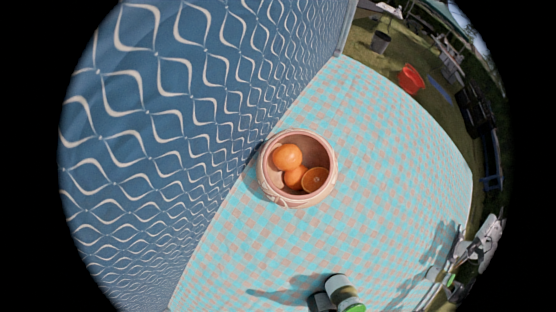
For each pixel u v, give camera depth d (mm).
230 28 102
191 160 176
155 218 137
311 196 258
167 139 120
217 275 301
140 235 107
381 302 240
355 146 408
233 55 136
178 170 158
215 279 296
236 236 342
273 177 366
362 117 436
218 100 165
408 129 426
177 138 134
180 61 84
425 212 335
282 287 295
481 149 1052
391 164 390
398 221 337
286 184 362
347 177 383
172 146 131
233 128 238
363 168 389
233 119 222
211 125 181
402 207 349
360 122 430
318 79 481
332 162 274
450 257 217
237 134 261
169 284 213
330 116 436
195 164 189
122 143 65
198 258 315
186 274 291
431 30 2511
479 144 1098
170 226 179
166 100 95
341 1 223
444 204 332
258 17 116
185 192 193
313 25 228
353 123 429
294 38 214
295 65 297
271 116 361
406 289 240
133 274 77
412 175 377
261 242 338
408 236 318
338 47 490
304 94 460
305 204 267
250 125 288
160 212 146
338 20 311
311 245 334
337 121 431
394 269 285
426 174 375
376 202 360
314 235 342
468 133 1143
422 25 2753
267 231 347
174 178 156
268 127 386
